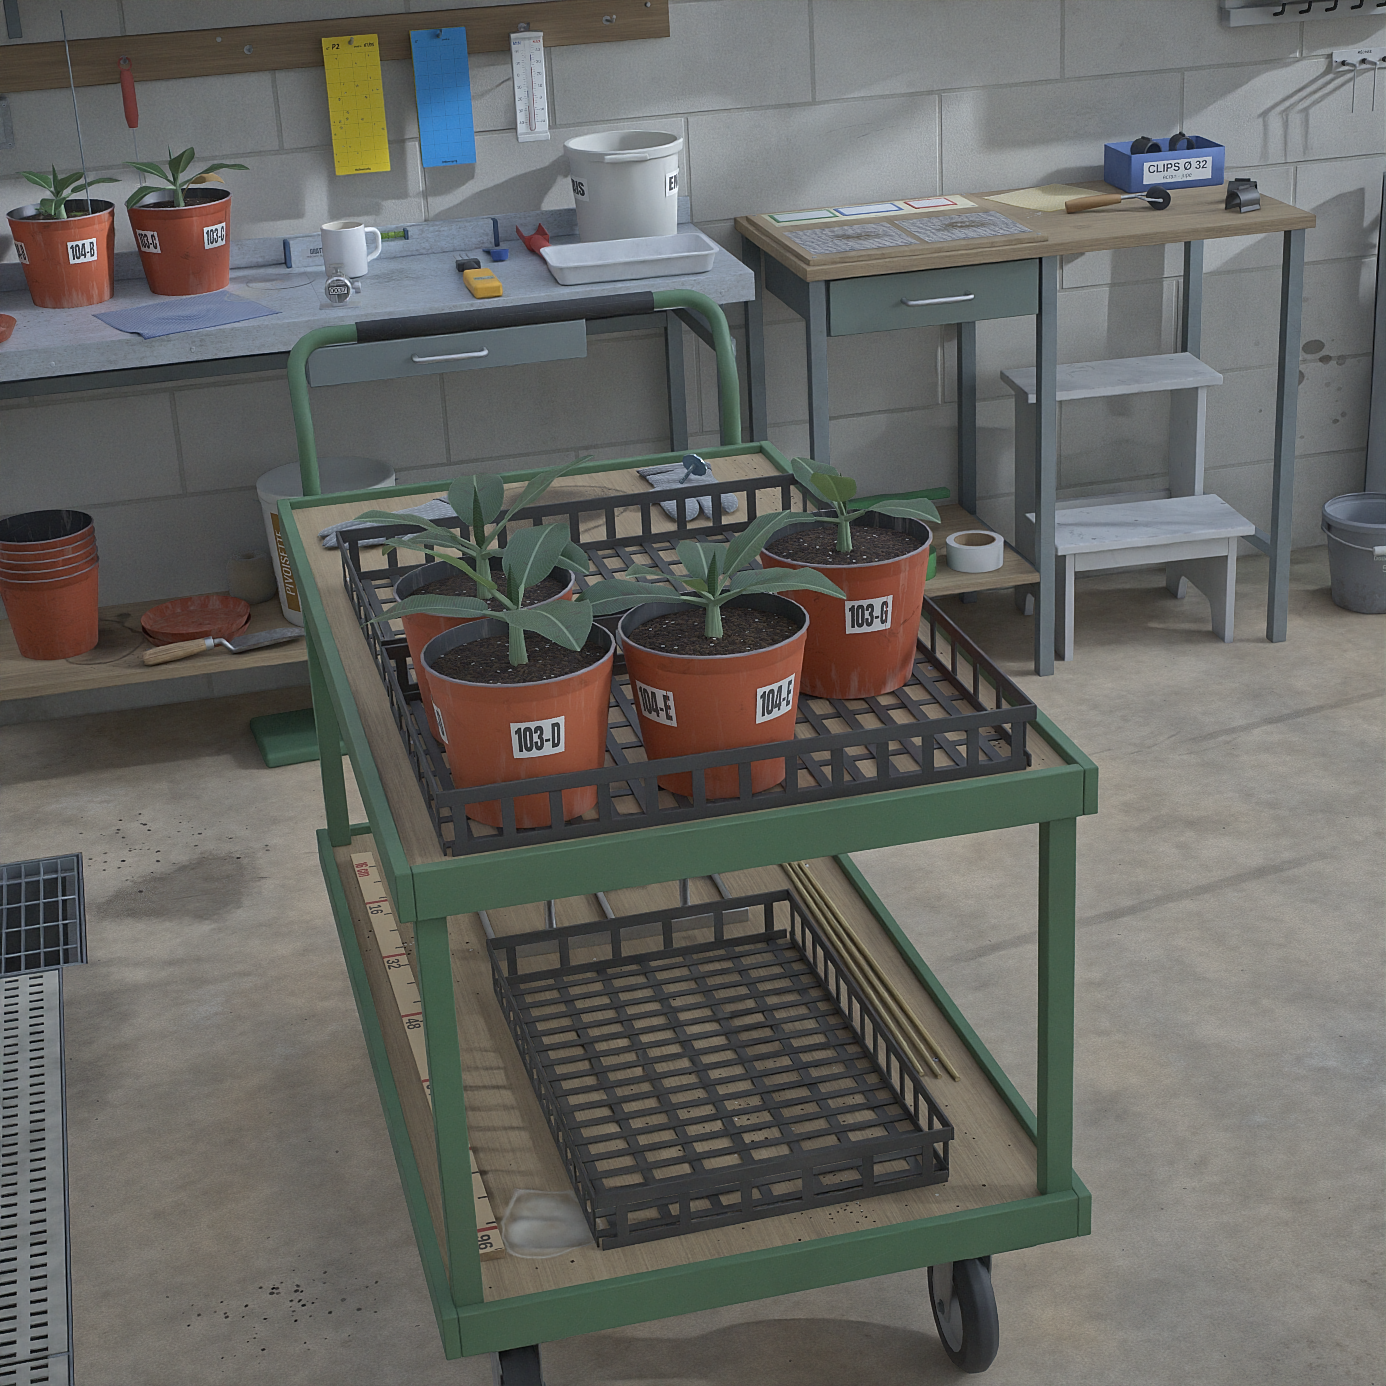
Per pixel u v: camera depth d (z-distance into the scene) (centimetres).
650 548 312.0
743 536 242.9
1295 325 461.8
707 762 236.2
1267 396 519.9
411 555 315.3
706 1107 283.5
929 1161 265.4
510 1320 249.3
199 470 469.4
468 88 450.2
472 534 321.8
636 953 318.4
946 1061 288.9
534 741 232.9
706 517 323.6
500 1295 252.4
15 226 426.7
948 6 472.4
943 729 241.3
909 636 263.8
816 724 257.6
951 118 480.7
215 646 445.0
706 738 238.4
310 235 456.0
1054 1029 254.7
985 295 444.0
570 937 319.4
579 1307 250.8
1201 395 486.7
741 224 471.3
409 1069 294.5
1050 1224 261.8
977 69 478.4
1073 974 252.8
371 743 259.7
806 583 234.8
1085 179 492.1
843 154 477.9
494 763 234.4
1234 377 516.4
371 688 274.0
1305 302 514.1
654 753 243.4
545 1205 266.7
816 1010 302.3
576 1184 267.2
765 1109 281.8
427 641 251.0
